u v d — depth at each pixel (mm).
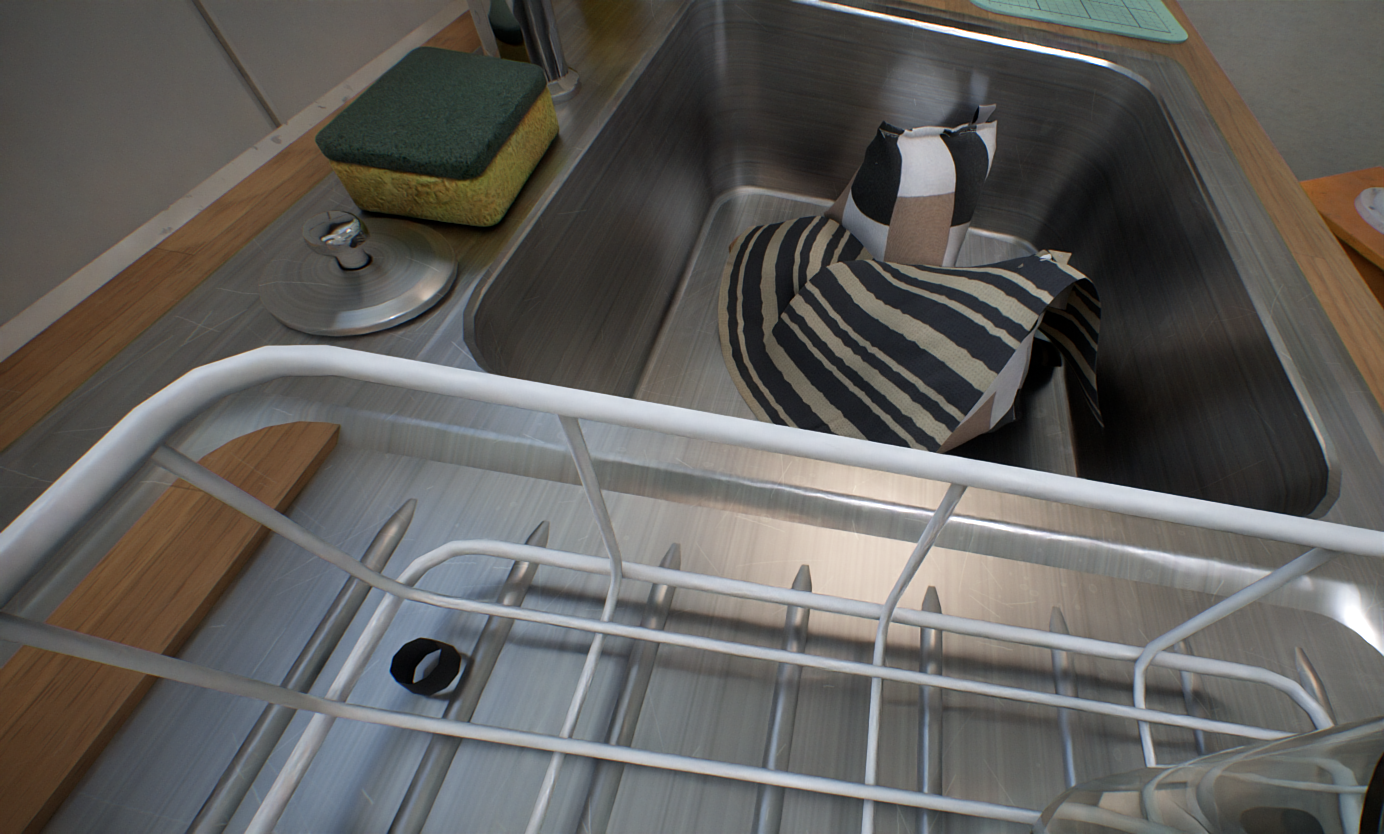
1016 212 583
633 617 176
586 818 144
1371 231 686
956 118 521
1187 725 161
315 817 139
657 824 147
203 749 144
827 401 417
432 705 156
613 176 345
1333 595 209
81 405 183
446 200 245
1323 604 209
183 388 96
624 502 197
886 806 156
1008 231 600
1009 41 472
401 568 175
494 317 248
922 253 485
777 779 140
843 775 159
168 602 158
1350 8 1193
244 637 159
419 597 152
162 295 217
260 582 168
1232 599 138
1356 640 204
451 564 178
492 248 251
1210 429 320
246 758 142
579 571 182
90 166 211
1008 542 204
